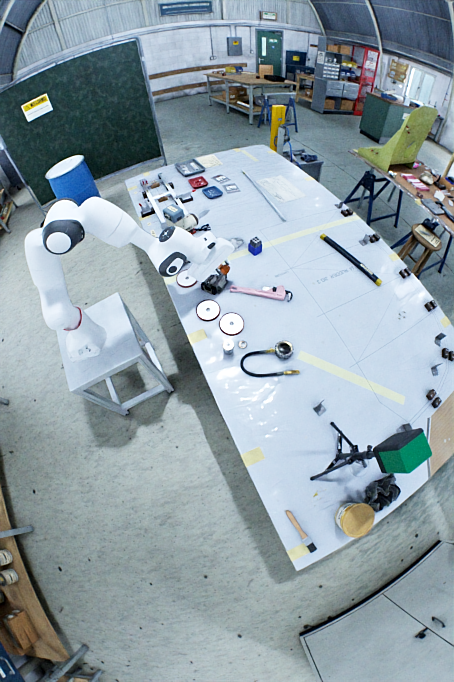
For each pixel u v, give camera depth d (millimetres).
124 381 1736
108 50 1406
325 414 829
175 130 3867
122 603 999
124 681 603
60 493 1377
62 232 555
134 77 1789
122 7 2587
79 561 1142
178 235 800
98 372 1056
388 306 1002
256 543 1189
